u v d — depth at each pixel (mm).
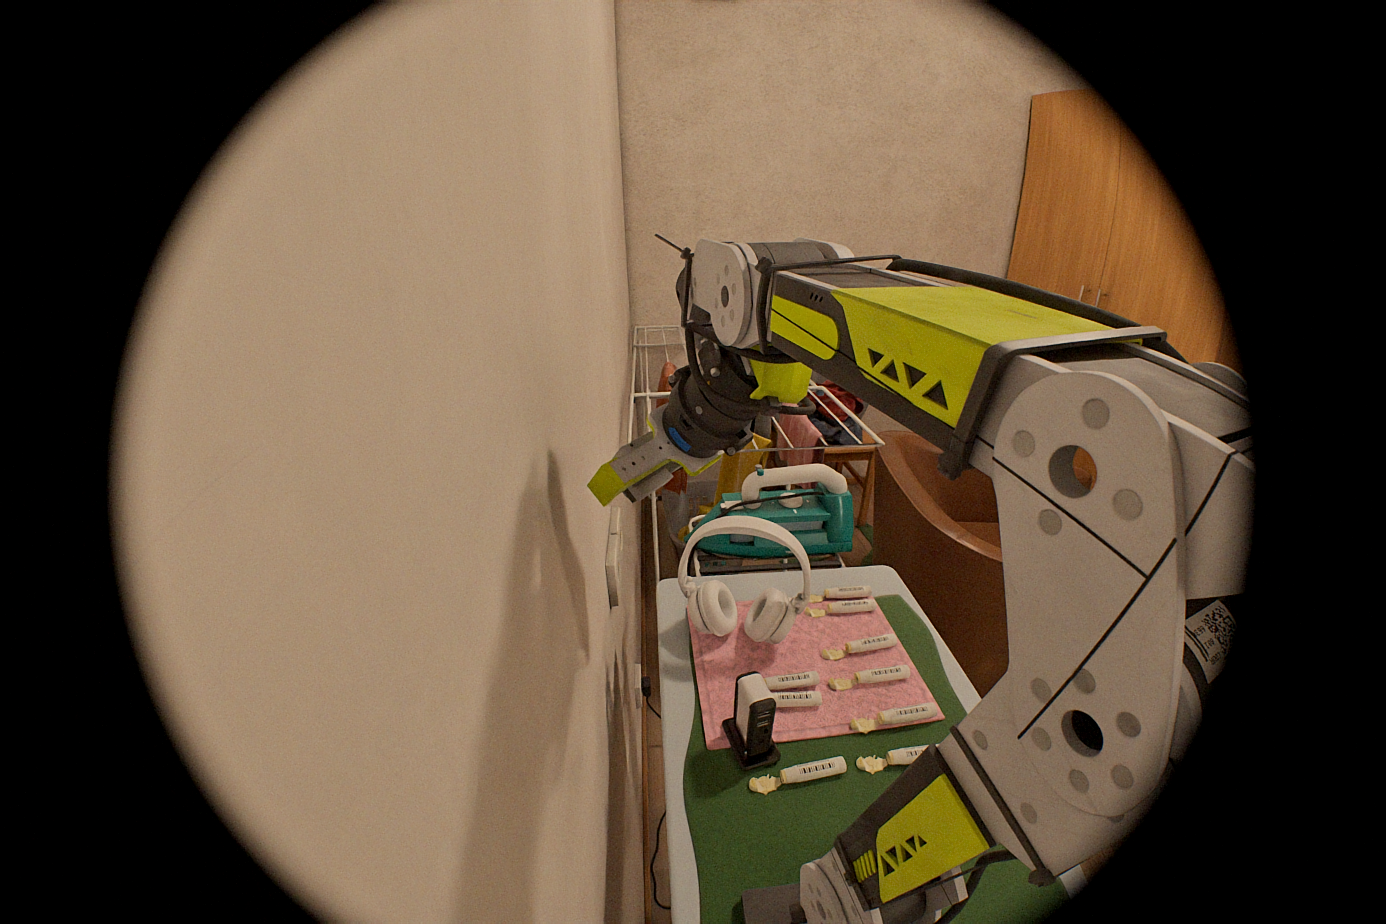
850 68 1871
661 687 588
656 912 1039
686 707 560
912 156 2052
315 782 93
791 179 2079
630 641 1169
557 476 388
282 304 93
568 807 346
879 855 200
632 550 1474
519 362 289
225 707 72
